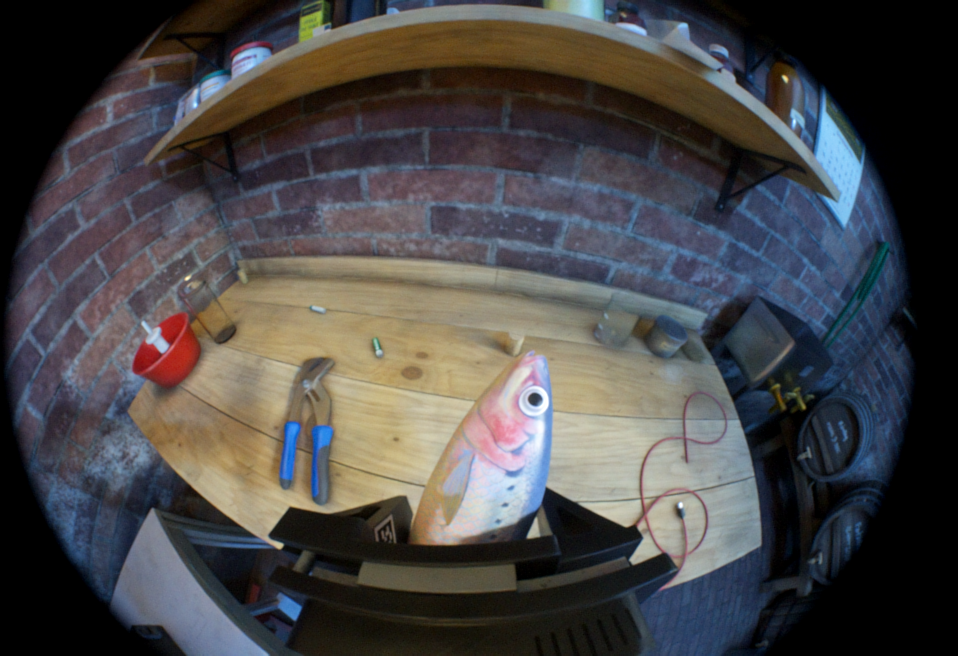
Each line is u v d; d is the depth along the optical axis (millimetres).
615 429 315
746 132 96
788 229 206
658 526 201
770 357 277
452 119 297
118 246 179
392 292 534
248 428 289
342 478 261
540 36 96
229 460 246
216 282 535
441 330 452
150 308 319
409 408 340
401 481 276
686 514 202
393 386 366
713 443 274
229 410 304
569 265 479
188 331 335
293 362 386
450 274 528
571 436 311
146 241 259
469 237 474
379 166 378
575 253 456
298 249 551
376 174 391
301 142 329
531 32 91
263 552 615
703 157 220
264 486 233
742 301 399
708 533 168
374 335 439
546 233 436
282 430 296
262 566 559
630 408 339
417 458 289
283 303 507
